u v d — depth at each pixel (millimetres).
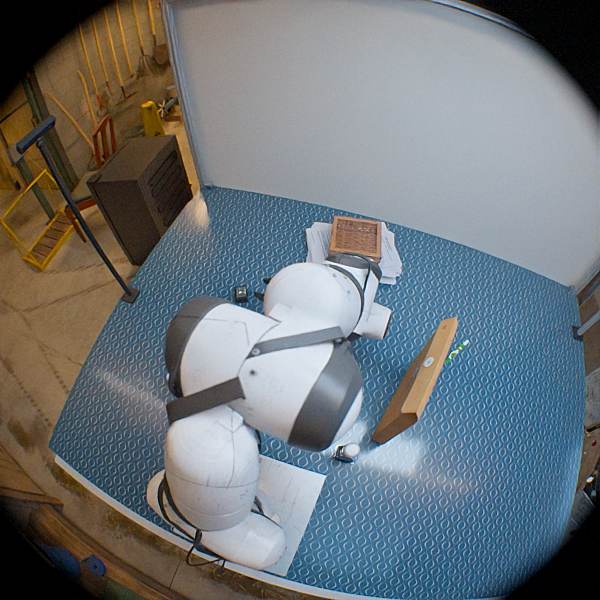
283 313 349
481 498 713
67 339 1952
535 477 714
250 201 1338
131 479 768
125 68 2559
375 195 1174
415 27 574
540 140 687
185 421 290
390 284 1105
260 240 1218
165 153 1711
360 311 477
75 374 1814
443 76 680
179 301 1085
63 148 2363
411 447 821
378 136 954
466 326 1013
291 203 1324
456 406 874
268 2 615
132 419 868
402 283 1106
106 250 2380
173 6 641
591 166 632
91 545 1065
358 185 1162
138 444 828
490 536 638
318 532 705
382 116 883
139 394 912
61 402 1703
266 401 283
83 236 2393
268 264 1157
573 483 665
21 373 1792
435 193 1059
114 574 969
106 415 870
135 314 1062
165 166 1755
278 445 839
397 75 738
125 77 2646
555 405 834
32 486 1232
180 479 271
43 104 1843
